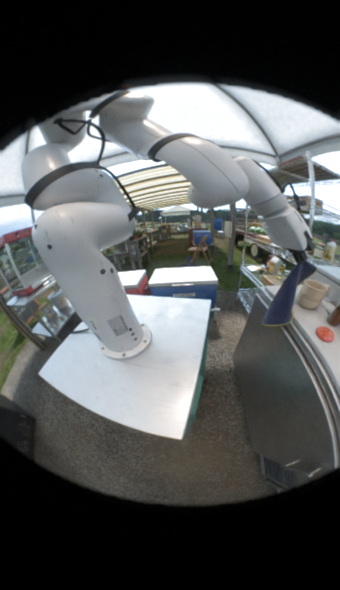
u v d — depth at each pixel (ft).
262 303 1.755
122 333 0.721
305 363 0.871
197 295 4.381
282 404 0.953
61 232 0.307
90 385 0.568
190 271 4.693
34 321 4.848
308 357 0.875
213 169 0.343
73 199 0.394
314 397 0.591
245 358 2.321
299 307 1.327
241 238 16.452
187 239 23.117
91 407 0.432
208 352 3.887
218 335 4.475
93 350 0.822
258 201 0.597
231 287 7.326
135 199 12.055
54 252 0.341
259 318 1.850
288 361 1.105
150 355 0.820
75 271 0.429
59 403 1.770
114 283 0.607
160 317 1.160
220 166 0.333
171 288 4.174
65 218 0.297
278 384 1.168
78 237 0.362
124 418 0.416
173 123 1.033
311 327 1.040
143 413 0.461
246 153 2.386
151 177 6.435
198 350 0.853
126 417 0.424
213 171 0.350
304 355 0.948
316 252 2.362
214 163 0.323
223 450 1.178
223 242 19.506
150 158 0.345
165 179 7.289
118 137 0.226
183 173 0.369
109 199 0.549
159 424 0.408
